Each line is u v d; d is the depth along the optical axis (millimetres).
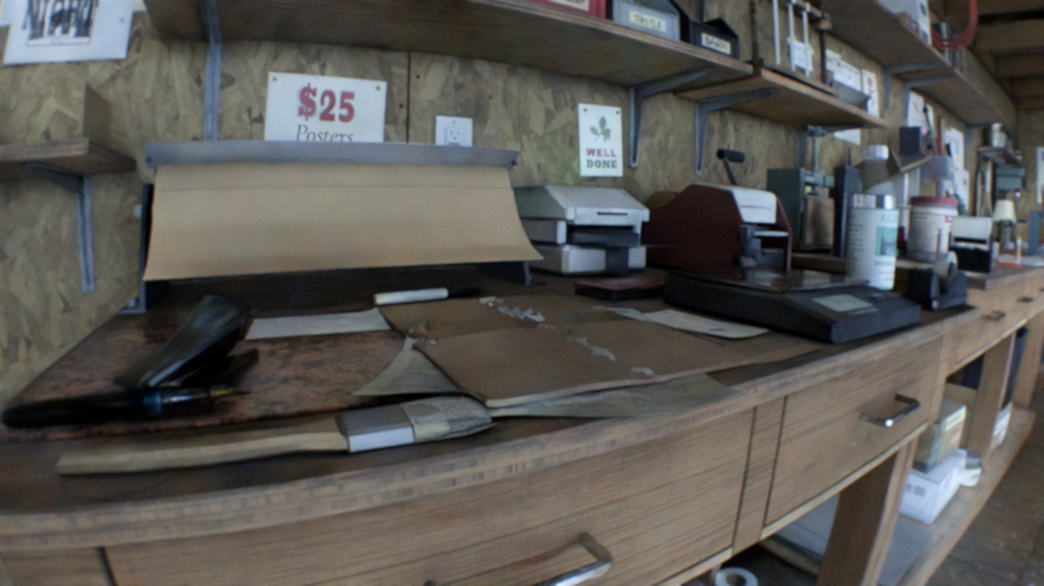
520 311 478
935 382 610
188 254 482
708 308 536
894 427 544
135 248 679
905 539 1013
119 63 617
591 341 381
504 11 670
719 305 521
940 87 1785
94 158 477
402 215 626
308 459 206
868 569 711
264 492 179
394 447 223
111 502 151
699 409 294
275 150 565
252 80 730
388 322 464
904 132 1646
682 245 937
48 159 430
